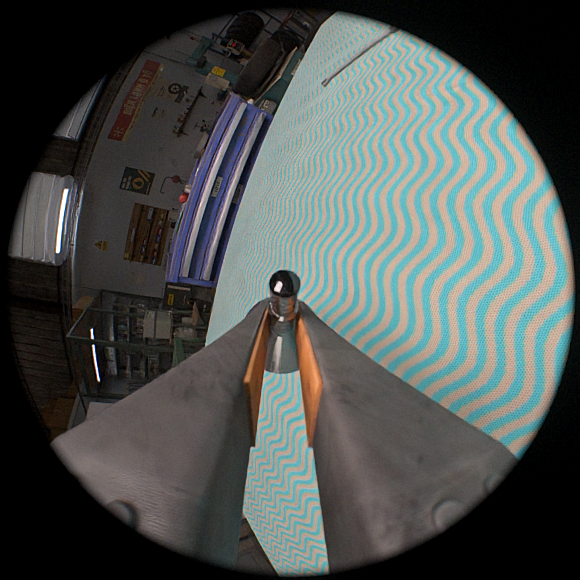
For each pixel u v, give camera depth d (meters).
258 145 0.580
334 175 0.239
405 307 0.150
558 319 0.055
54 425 1.636
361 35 0.204
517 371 0.072
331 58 0.281
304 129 0.321
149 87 1.956
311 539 0.155
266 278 0.343
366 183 0.196
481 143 0.094
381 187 0.180
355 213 0.206
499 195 0.089
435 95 0.119
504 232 0.088
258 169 0.475
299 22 1.247
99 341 1.796
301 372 0.072
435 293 0.131
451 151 0.117
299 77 0.399
